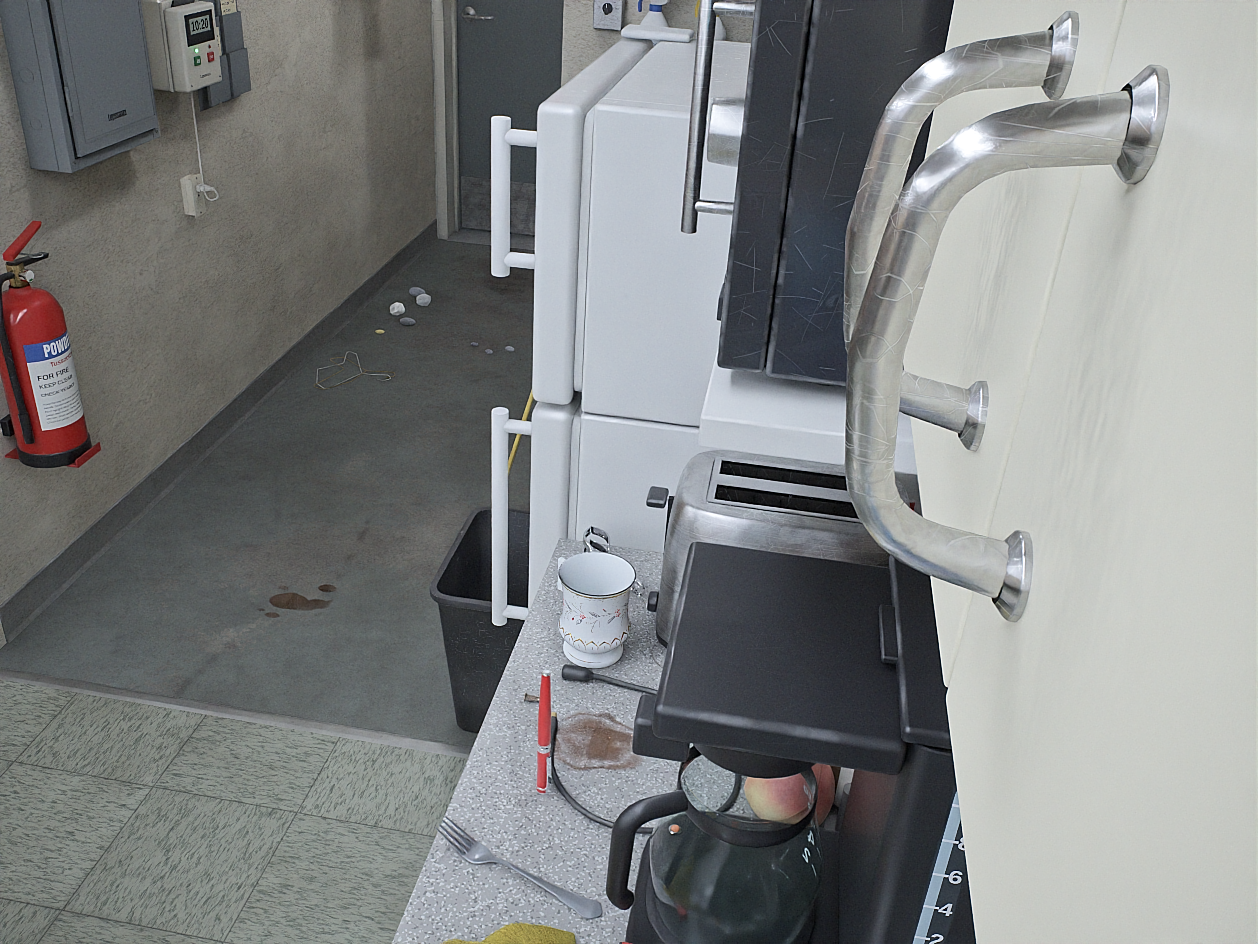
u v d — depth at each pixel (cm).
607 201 123.4
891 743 66.8
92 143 246.3
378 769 229.5
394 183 467.1
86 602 272.0
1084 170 24.2
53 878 201.1
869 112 61.8
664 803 80.3
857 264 30.3
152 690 246.1
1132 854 16.3
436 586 222.3
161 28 276.1
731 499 119.9
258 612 272.7
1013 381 28.5
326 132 393.5
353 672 255.4
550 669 120.4
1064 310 24.3
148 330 298.5
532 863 97.4
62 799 217.3
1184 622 15.5
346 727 239.3
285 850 209.9
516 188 530.3
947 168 20.7
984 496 30.2
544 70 501.8
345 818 217.6
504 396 386.5
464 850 97.7
